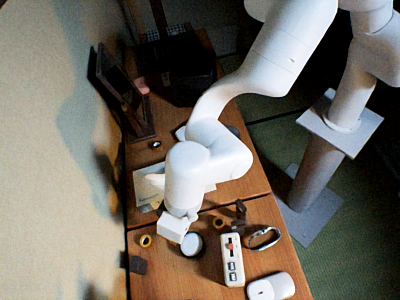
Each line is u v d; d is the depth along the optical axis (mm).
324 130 772
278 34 314
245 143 772
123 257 628
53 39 521
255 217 638
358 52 558
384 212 1288
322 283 1150
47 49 488
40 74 445
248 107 1863
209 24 1991
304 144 1613
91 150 603
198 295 553
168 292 564
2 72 337
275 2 317
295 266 558
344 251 1215
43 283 321
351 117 711
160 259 611
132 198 718
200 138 424
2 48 344
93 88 711
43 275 327
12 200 308
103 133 710
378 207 1310
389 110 1668
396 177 1355
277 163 1562
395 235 1210
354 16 436
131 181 752
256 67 338
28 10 433
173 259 606
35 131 396
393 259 1146
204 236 628
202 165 365
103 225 566
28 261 306
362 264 1164
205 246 601
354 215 1309
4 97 334
